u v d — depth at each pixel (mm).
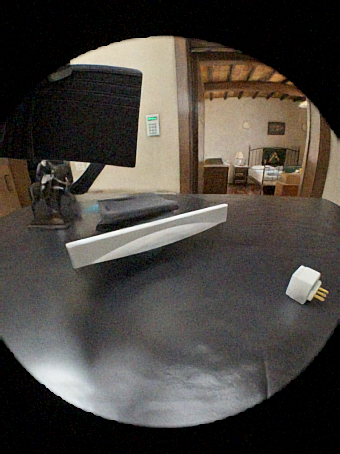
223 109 5170
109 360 212
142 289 337
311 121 1157
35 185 609
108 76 130
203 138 2227
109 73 129
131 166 156
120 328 259
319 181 1194
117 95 136
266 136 5184
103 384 183
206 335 241
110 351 224
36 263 436
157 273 380
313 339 208
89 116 135
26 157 131
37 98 118
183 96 1196
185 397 169
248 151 5525
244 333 238
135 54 1132
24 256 471
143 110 1318
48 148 133
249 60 2128
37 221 657
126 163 154
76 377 189
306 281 258
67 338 241
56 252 487
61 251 491
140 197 567
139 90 139
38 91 117
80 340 239
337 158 1088
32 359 203
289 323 242
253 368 191
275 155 5308
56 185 601
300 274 275
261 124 5073
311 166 1244
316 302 269
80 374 193
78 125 134
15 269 410
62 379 184
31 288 345
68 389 172
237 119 5196
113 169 1599
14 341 224
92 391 174
